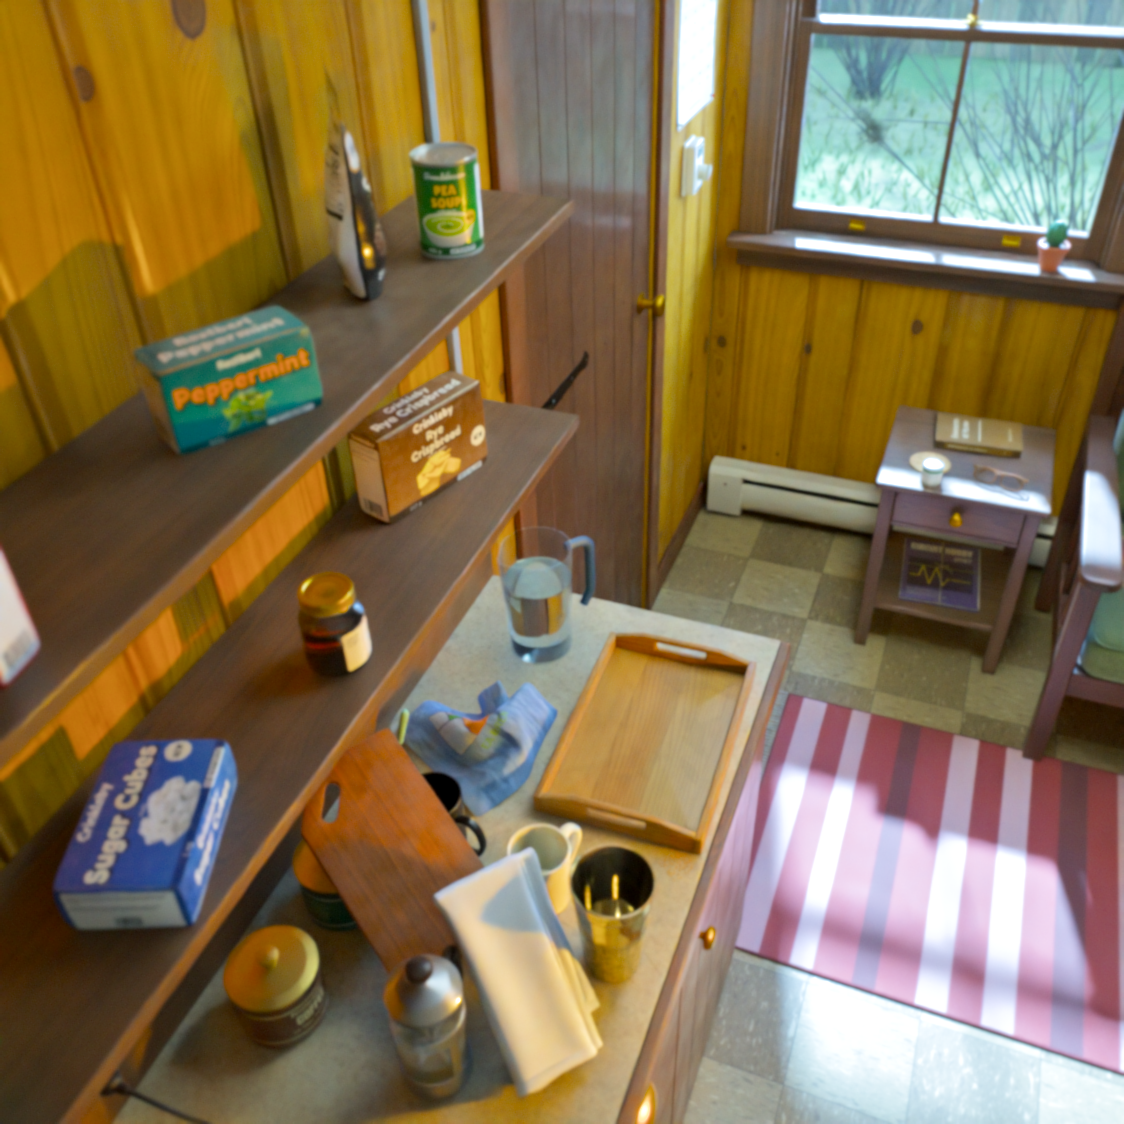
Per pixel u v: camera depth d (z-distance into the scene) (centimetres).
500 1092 120.7
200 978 130.2
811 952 231.1
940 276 289.5
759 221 299.2
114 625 75.3
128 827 94.9
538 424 156.6
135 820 95.4
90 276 94.1
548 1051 118.8
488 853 146.1
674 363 293.3
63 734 102.7
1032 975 225.1
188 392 89.9
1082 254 279.2
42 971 90.1
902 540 318.7
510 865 125.6
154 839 93.7
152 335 103.4
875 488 334.3
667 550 329.8
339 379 102.4
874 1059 213.0
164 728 111.5
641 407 272.4
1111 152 263.0
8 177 84.3
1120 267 271.2
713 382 336.4
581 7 184.0
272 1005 120.3
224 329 94.1
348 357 105.9
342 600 111.5
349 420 97.9
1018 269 276.7
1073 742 275.4
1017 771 267.9
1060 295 280.7
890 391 315.9
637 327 254.6
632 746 159.1
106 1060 83.9
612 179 216.7
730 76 281.3
